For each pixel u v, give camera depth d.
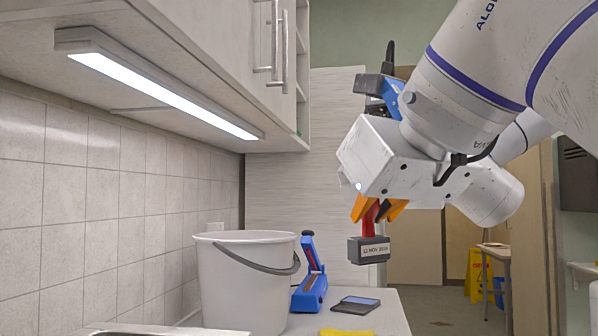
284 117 0.958
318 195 1.561
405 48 2.602
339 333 0.967
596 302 0.851
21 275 0.583
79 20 0.387
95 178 0.749
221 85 0.621
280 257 0.966
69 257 0.679
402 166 0.350
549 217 2.449
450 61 0.317
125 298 0.836
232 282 0.927
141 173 0.906
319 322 1.079
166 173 1.022
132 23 0.395
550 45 0.257
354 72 1.565
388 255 0.450
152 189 0.952
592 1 0.244
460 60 0.310
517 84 0.290
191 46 0.461
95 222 0.747
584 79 0.241
